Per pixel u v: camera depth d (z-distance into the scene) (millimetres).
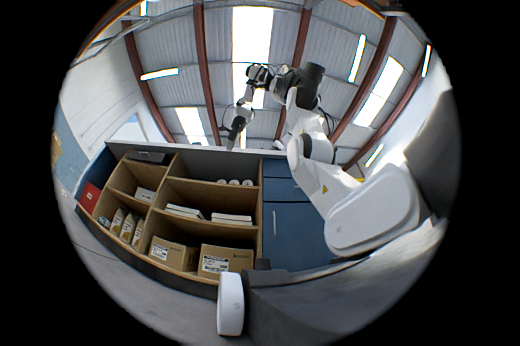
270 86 929
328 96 3673
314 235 544
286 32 2302
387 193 116
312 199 365
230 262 477
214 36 2386
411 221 68
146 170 838
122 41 1423
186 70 3129
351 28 1785
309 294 118
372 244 113
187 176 1075
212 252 500
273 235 522
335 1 1303
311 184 374
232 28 2245
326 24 1911
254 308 129
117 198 676
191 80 3406
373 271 112
